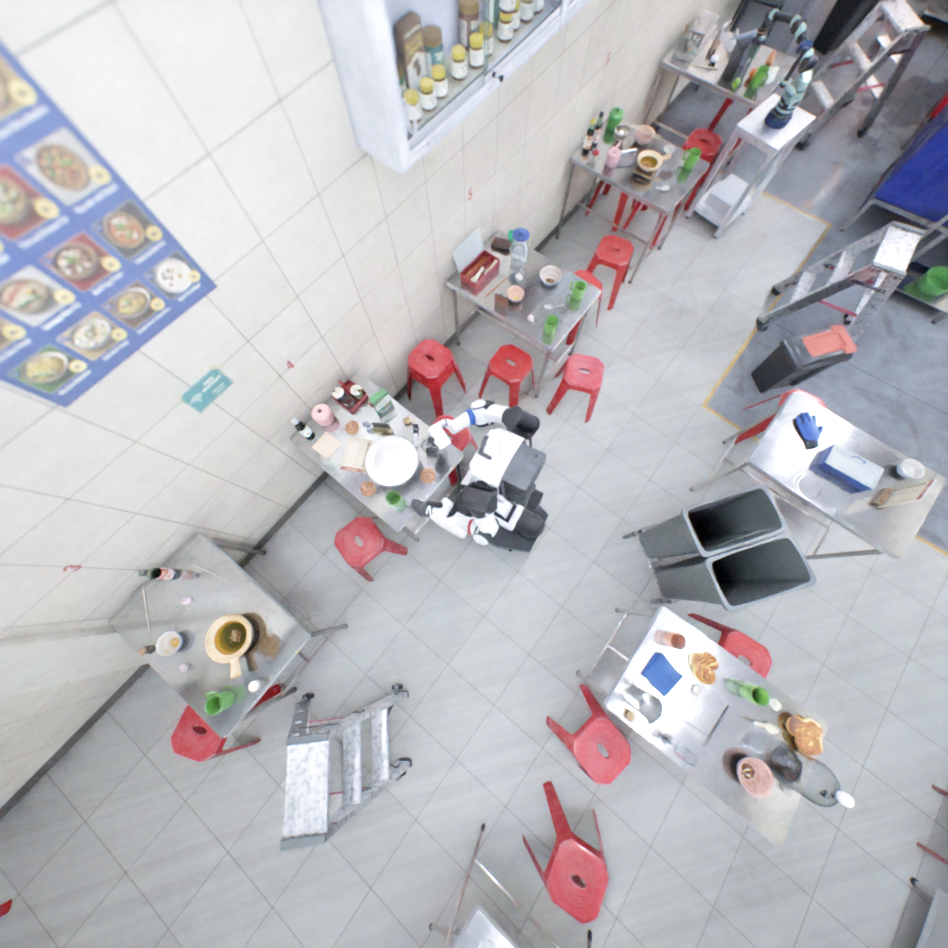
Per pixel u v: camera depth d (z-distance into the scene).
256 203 1.422
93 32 0.947
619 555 2.912
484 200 2.527
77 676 2.110
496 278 2.718
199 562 2.167
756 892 2.363
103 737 2.587
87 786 2.515
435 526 2.976
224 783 2.509
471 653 2.722
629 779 2.509
